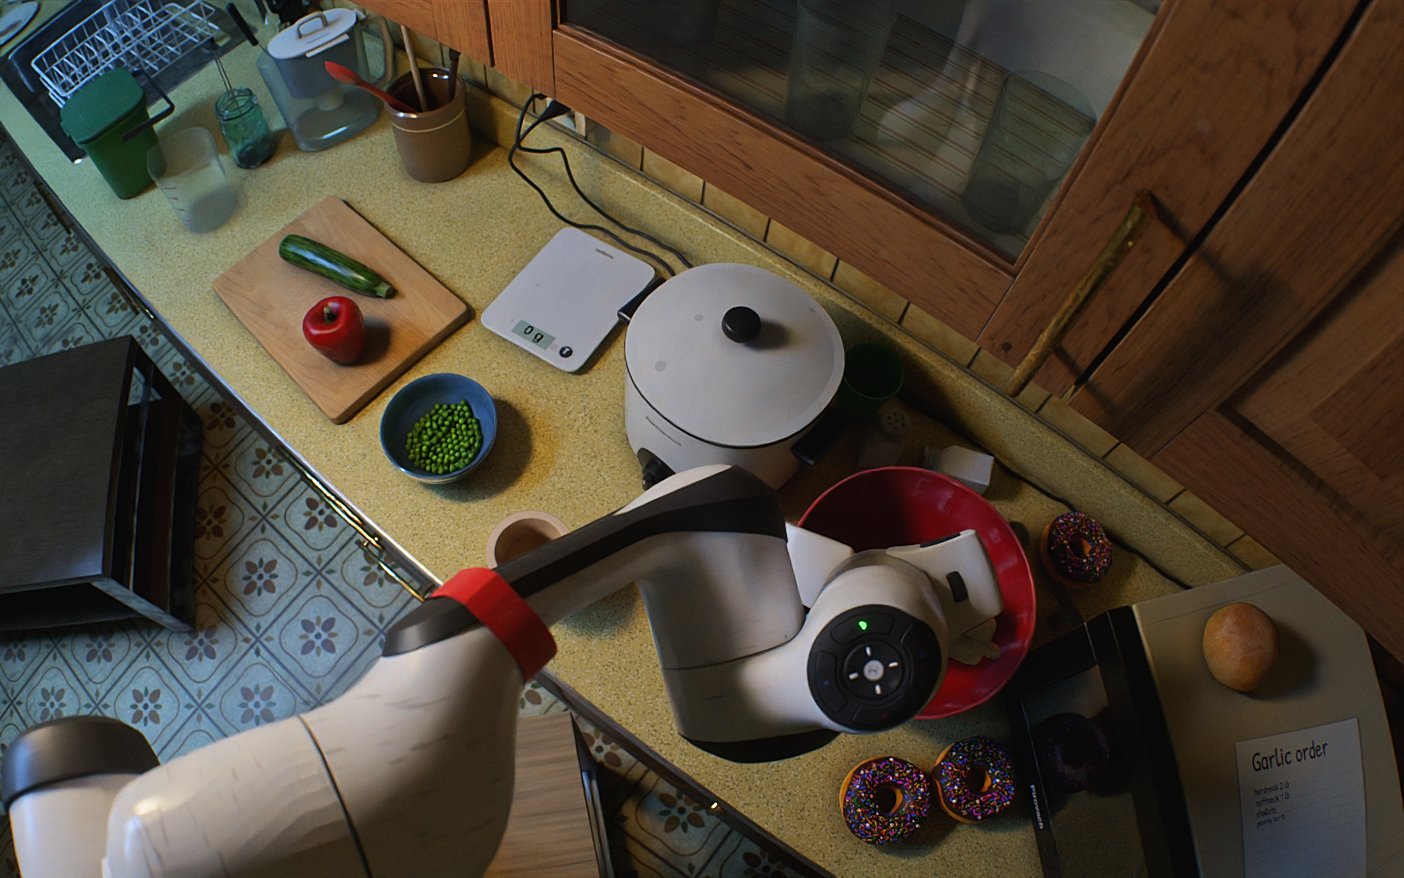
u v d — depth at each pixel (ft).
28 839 0.840
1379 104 0.787
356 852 0.905
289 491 6.211
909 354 3.435
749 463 2.850
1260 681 2.049
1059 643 2.525
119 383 4.934
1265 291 1.143
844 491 2.898
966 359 3.335
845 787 2.698
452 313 3.540
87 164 3.966
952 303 1.664
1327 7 0.750
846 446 3.483
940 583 1.728
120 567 5.186
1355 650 2.227
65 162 3.971
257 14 4.726
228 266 3.655
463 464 3.180
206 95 4.300
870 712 1.289
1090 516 3.419
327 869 0.875
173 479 5.625
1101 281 1.211
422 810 0.984
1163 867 1.909
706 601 1.466
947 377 3.386
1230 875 1.847
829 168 1.605
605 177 3.836
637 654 2.968
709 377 2.764
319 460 3.210
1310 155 0.927
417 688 1.087
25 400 4.772
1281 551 1.500
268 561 5.905
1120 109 1.103
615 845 5.204
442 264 3.760
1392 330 1.007
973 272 1.563
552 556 1.308
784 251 3.563
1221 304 1.224
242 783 0.887
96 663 5.271
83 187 3.870
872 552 1.797
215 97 4.292
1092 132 1.183
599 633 2.992
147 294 3.533
